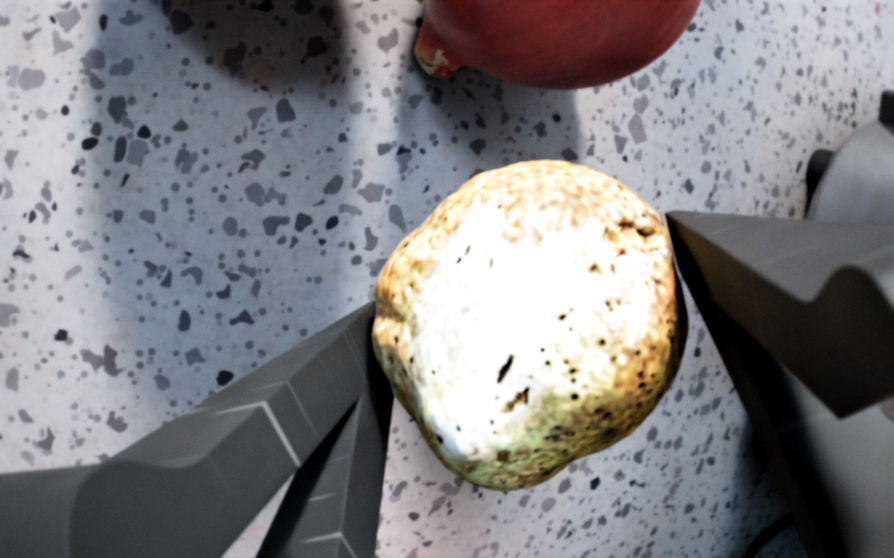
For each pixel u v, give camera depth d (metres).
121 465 0.062
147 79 0.179
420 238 0.105
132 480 0.062
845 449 0.075
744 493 0.353
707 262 0.092
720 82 0.273
